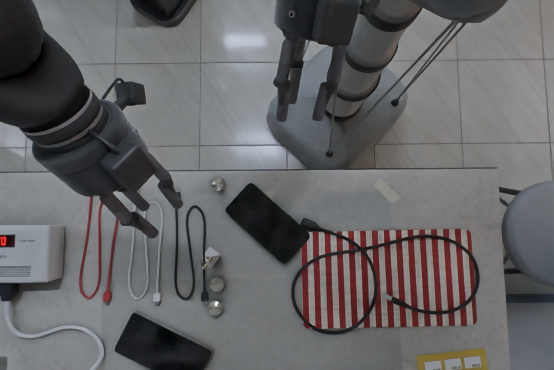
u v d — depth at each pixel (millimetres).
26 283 566
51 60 244
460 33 1512
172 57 1511
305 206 574
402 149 1470
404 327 556
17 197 578
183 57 1511
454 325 554
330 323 556
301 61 391
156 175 358
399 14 666
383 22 679
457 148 1469
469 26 1514
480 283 561
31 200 578
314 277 562
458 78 1497
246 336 556
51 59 244
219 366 553
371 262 556
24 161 1477
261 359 553
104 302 558
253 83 1499
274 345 555
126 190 382
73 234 572
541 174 1458
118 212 329
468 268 562
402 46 1508
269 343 555
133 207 570
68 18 1530
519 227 948
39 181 580
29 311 562
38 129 249
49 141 254
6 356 556
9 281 525
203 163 1471
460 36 1510
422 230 567
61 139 255
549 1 1522
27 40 208
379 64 858
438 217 571
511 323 1042
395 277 561
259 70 1504
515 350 839
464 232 567
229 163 1470
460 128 1477
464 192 574
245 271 565
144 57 1512
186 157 1474
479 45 1506
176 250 565
